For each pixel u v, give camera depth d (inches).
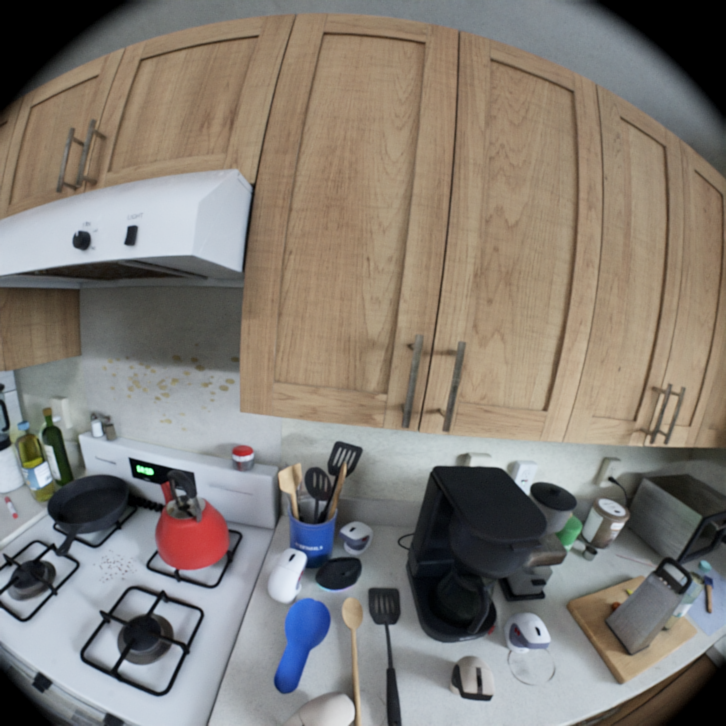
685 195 12.75
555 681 13.27
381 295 15.89
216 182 10.61
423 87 12.06
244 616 19.39
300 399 17.17
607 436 18.19
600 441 18.28
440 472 22.52
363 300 15.96
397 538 31.20
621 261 14.73
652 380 17.00
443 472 22.56
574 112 12.08
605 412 17.93
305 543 24.34
